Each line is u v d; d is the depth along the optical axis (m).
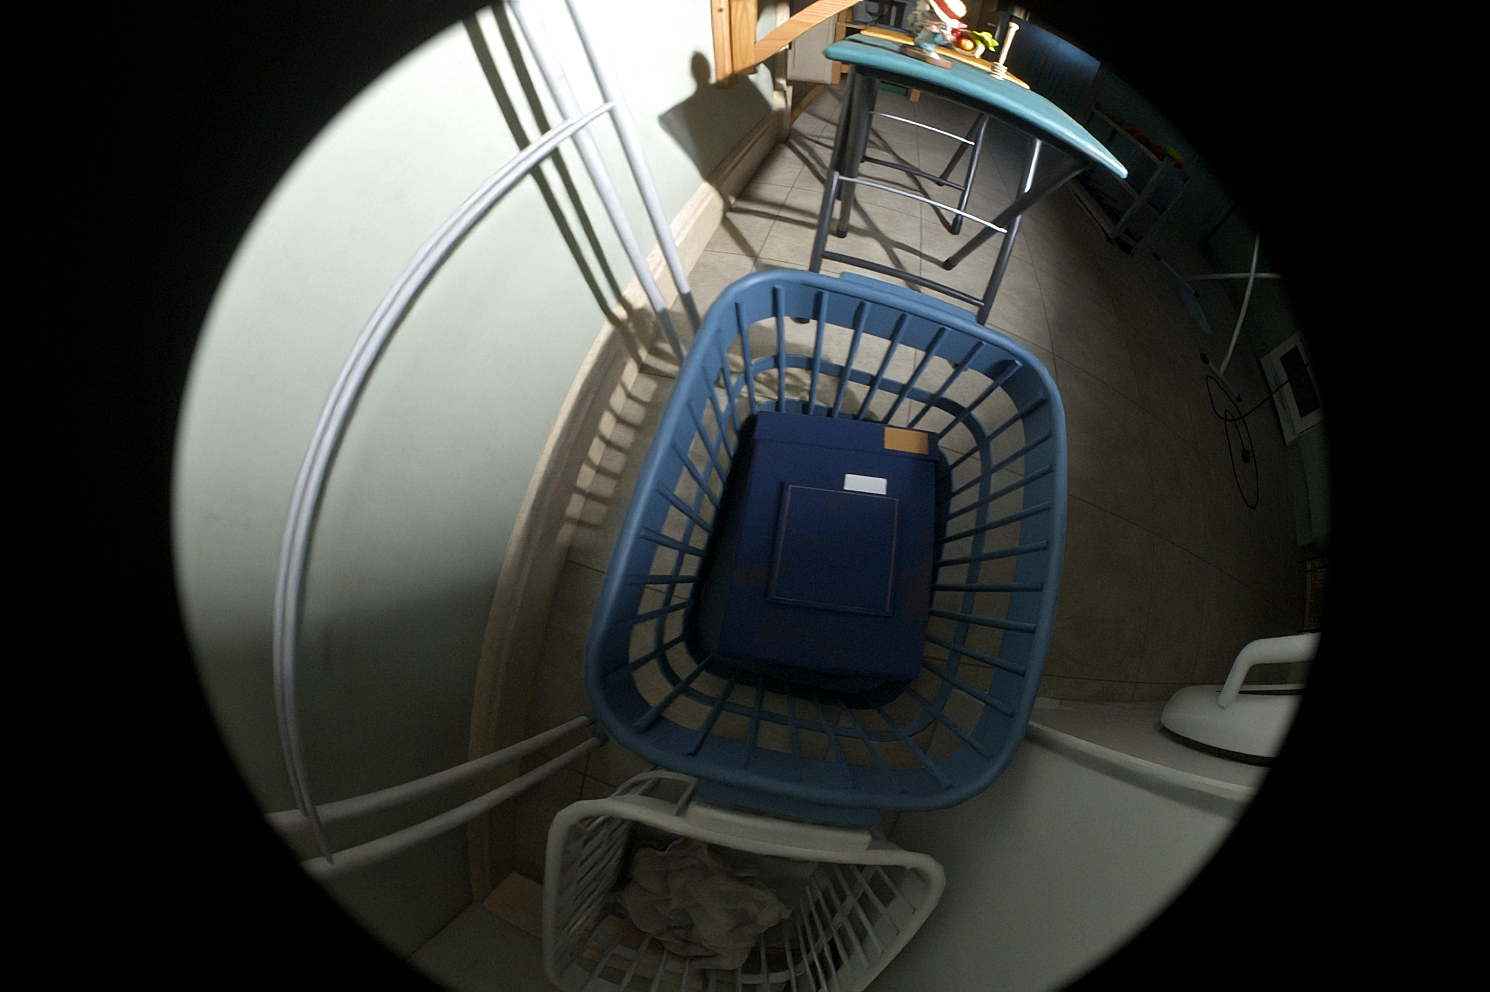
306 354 0.101
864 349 0.570
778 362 0.419
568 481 0.459
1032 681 0.230
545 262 0.290
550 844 0.202
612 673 0.254
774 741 0.447
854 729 0.343
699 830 0.211
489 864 0.309
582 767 0.435
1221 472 0.526
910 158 0.745
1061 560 0.250
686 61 0.261
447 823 0.154
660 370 0.563
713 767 0.226
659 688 0.463
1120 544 0.494
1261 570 0.450
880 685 0.456
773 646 0.361
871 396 0.439
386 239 0.121
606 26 0.121
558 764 0.323
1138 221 0.832
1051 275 0.637
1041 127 0.138
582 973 0.176
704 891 0.288
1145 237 0.586
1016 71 0.645
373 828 0.139
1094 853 0.108
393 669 0.218
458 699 0.313
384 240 0.120
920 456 0.402
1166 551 0.487
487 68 0.081
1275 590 0.423
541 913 0.298
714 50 0.284
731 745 0.265
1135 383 0.573
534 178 0.214
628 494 0.521
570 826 0.211
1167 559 0.483
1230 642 0.418
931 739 0.440
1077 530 0.501
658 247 0.483
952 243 0.642
